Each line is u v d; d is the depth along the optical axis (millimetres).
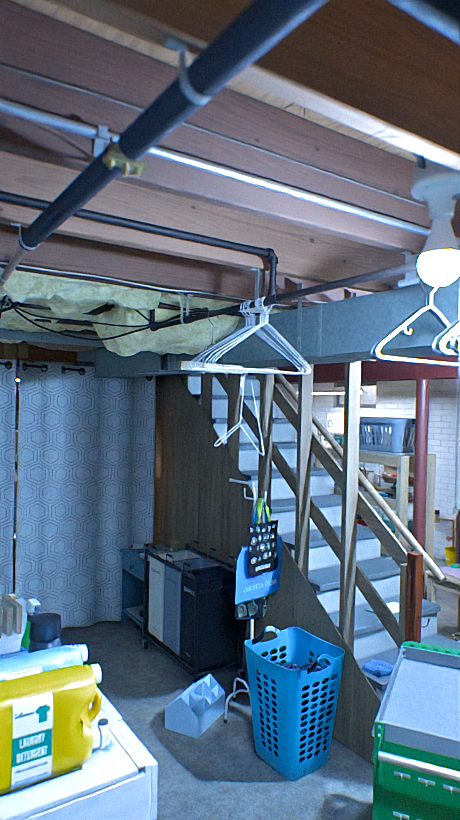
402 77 845
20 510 4301
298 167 1259
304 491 3477
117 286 2028
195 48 660
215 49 605
